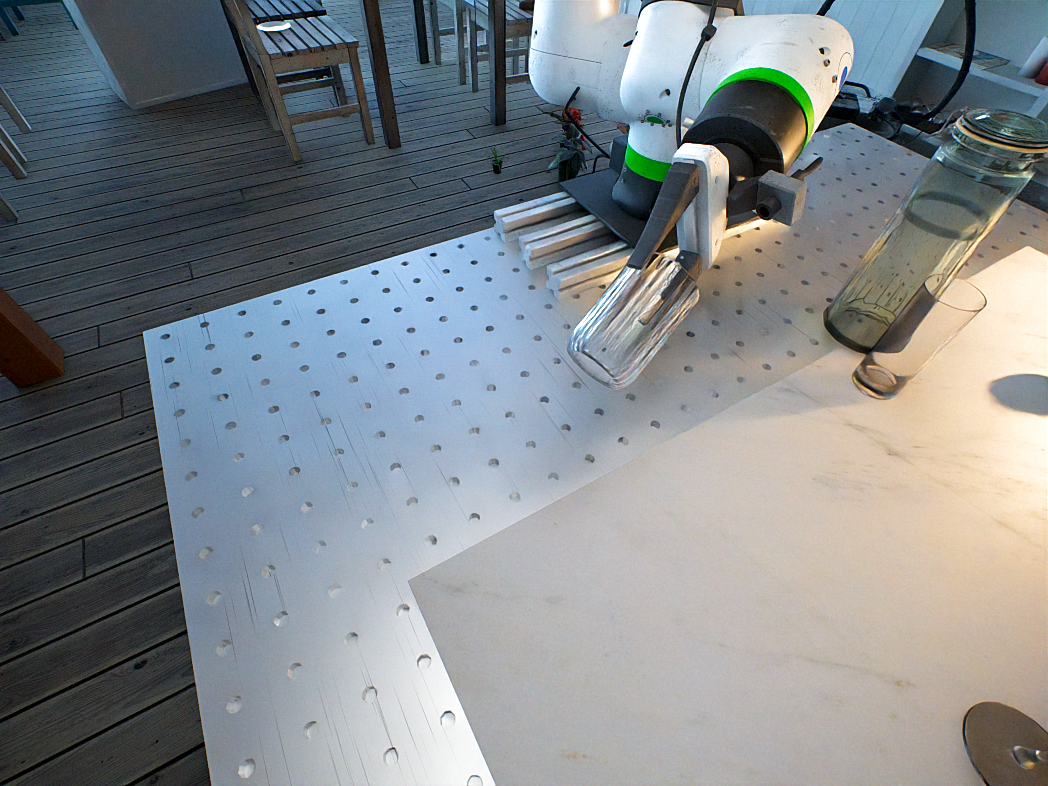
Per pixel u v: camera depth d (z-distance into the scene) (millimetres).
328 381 642
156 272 1861
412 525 522
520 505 541
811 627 470
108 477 1318
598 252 773
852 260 853
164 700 1013
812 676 443
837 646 460
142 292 1790
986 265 858
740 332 727
